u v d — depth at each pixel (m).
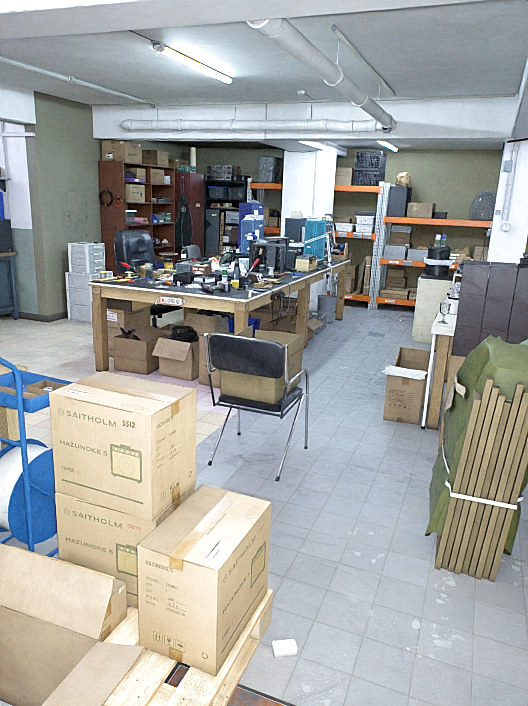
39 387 2.385
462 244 8.591
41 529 2.427
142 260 6.269
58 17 2.373
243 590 1.949
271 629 2.210
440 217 8.113
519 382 2.316
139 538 2.004
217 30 3.720
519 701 1.944
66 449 2.036
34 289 7.016
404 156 8.606
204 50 4.250
